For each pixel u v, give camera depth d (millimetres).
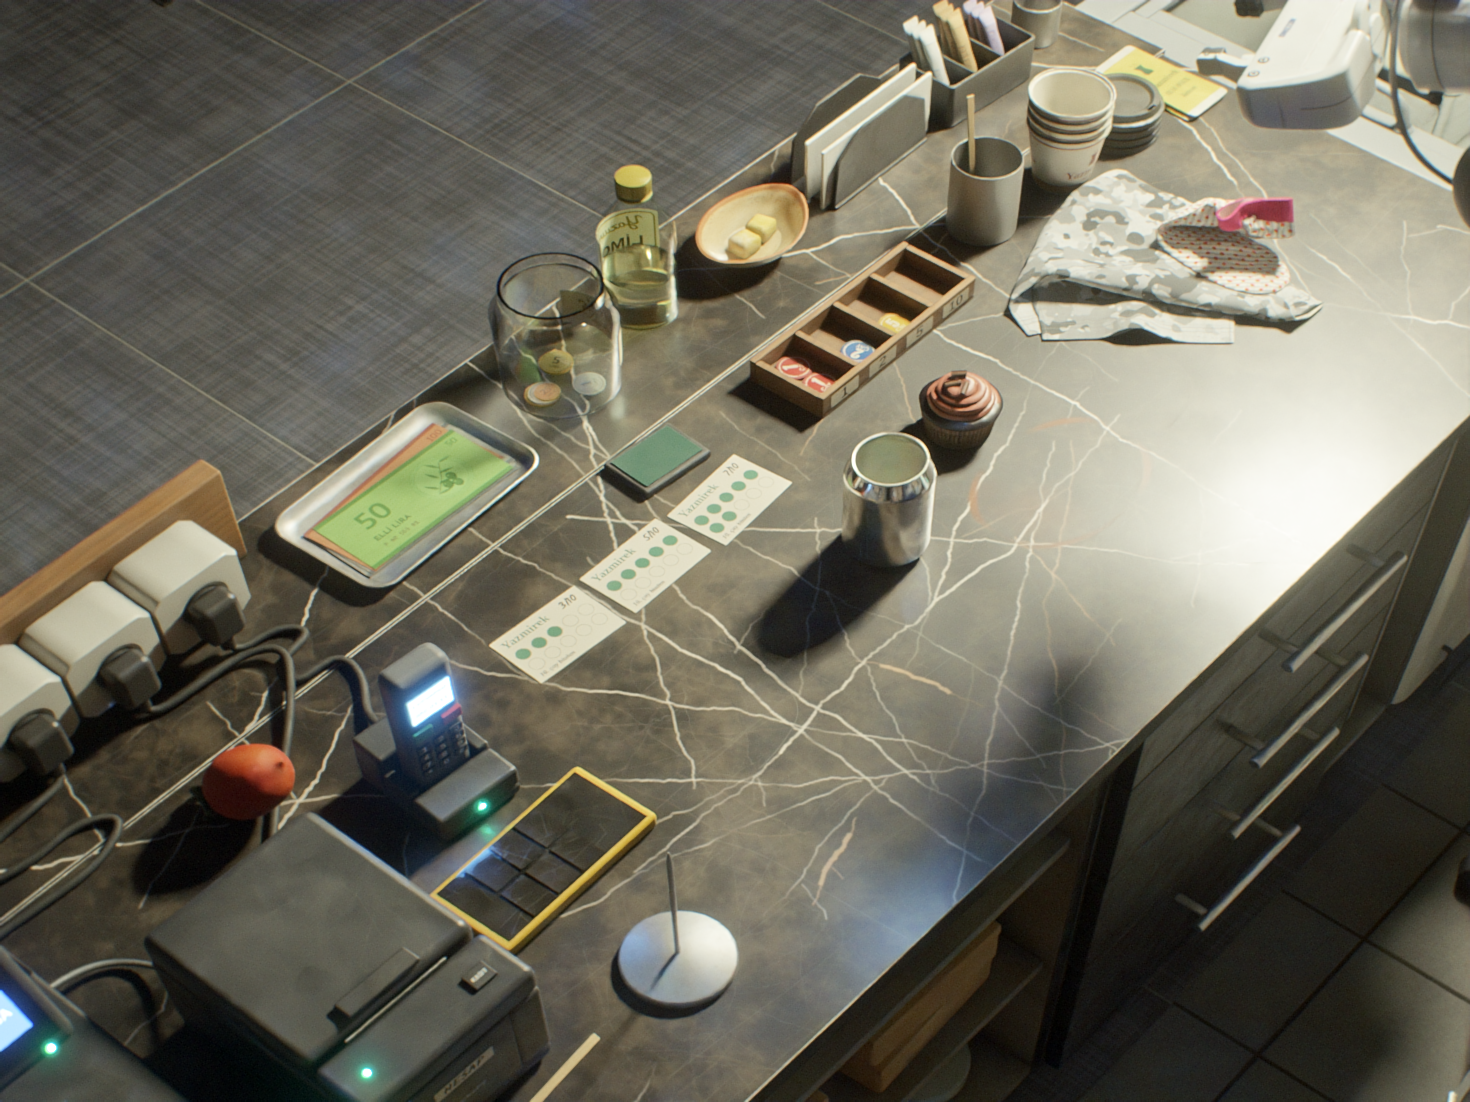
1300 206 2126
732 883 1687
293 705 1760
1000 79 2185
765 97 3560
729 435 1944
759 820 1719
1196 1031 2619
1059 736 1769
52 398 3165
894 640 1820
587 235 3370
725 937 1649
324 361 3212
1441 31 1575
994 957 2256
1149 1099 2568
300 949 1487
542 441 1937
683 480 1914
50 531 3024
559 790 1711
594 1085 1589
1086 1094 2570
